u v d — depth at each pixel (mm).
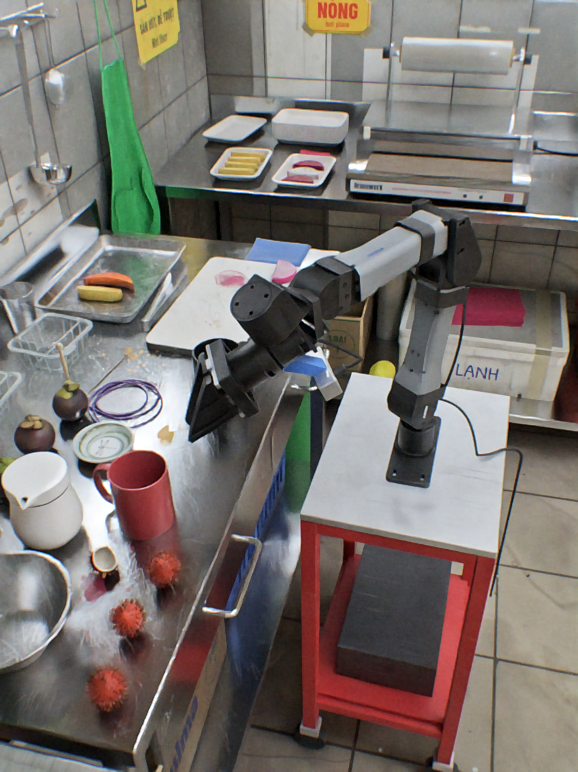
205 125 2510
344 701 1539
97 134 1802
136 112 1992
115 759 817
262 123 2416
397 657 1487
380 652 1497
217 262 1661
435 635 1526
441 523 1196
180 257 1718
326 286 947
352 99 2399
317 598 1353
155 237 1804
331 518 1208
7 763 789
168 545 1029
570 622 1918
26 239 1566
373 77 2344
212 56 2423
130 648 900
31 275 1569
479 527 1188
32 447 1148
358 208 1974
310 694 1529
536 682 1786
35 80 1524
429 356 1183
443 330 1166
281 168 2096
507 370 2300
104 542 1035
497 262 2609
